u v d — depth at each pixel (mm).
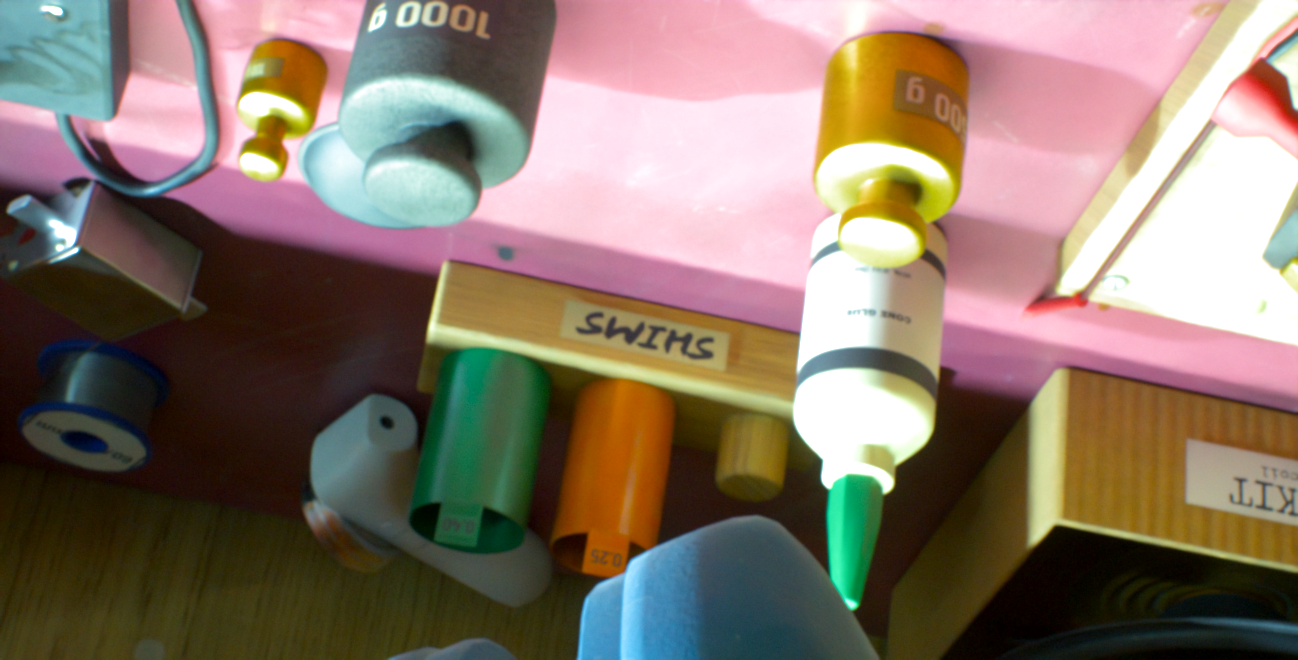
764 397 766
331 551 883
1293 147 533
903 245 612
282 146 659
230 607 962
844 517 661
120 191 760
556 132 694
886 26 625
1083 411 765
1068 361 772
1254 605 832
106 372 859
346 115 611
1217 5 598
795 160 689
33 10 639
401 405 863
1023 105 649
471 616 980
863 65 623
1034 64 631
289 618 964
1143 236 668
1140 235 668
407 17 605
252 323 830
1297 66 589
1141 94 636
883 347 673
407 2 608
